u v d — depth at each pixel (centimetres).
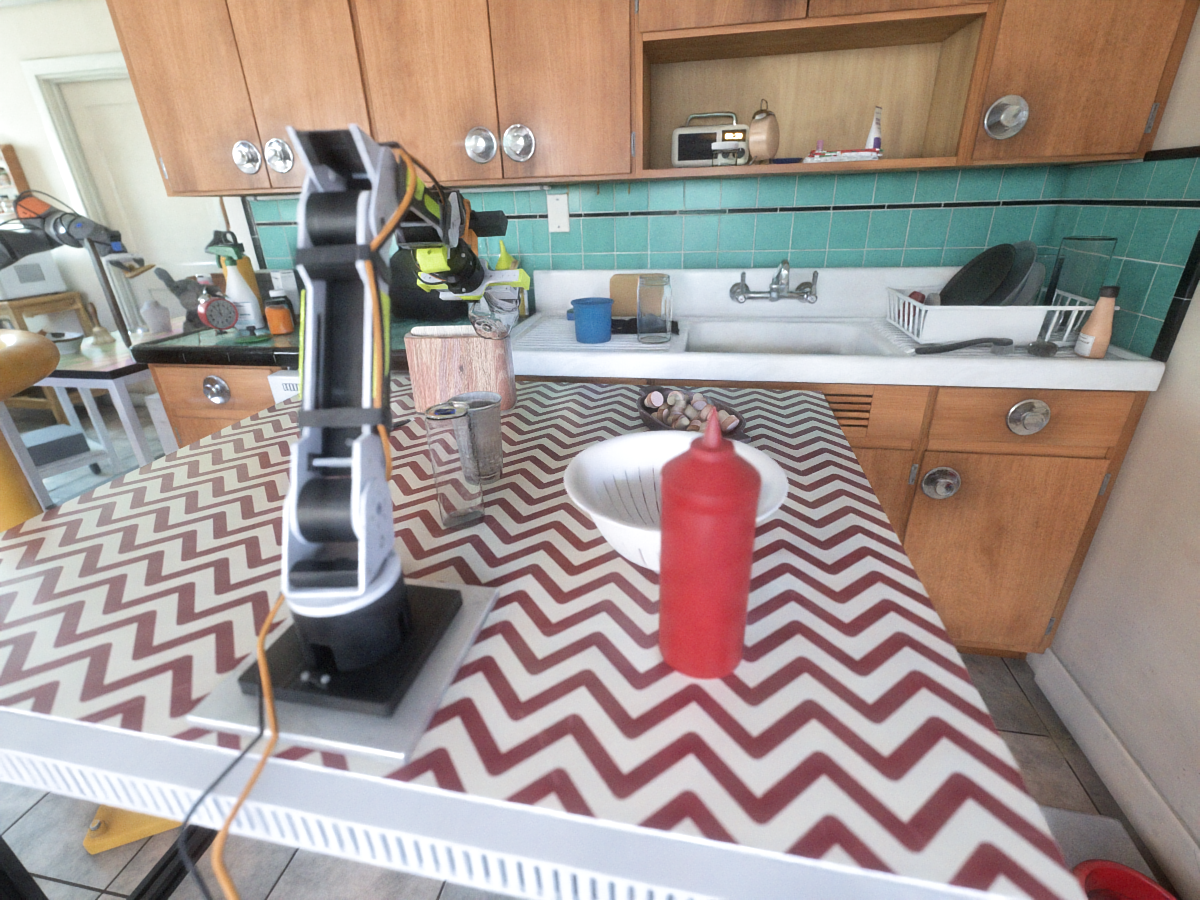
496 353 105.2
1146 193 123.1
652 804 38.2
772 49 146.3
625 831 36.9
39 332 376.0
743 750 41.7
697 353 133.5
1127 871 102.4
